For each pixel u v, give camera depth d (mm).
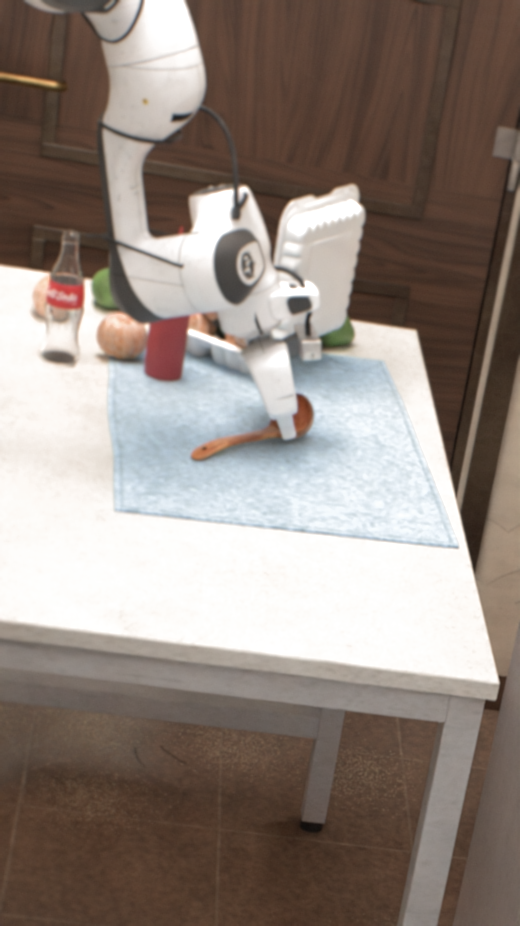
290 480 2831
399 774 4088
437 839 2551
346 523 2746
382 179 3870
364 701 2454
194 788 3899
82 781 3845
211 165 3831
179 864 3675
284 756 4062
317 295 2853
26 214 3841
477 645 2524
